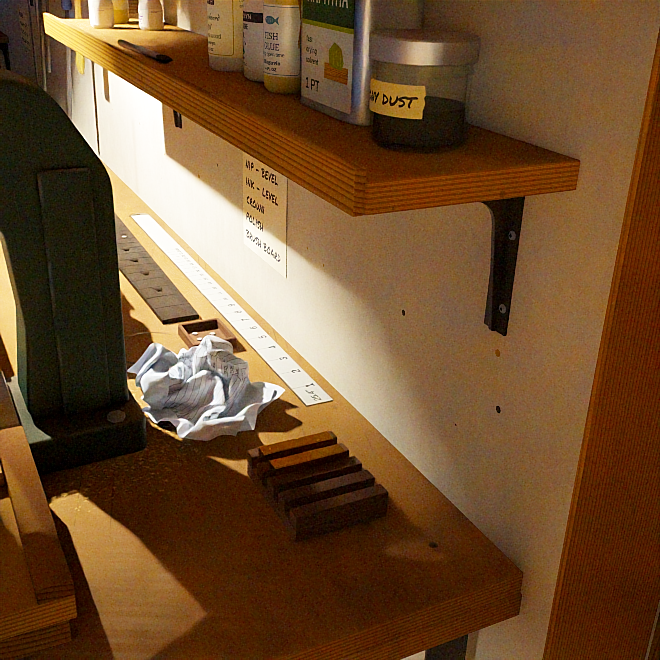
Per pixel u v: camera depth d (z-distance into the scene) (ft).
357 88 1.902
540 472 1.983
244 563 2.042
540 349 1.909
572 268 1.773
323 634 1.842
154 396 2.599
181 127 4.020
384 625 1.887
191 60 2.829
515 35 1.815
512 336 1.994
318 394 2.796
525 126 1.833
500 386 2.069
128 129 4.943
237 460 2.439
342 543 2.120
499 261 1.957
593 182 1.680
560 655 2.123
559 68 1.713
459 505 2.329
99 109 5.541
